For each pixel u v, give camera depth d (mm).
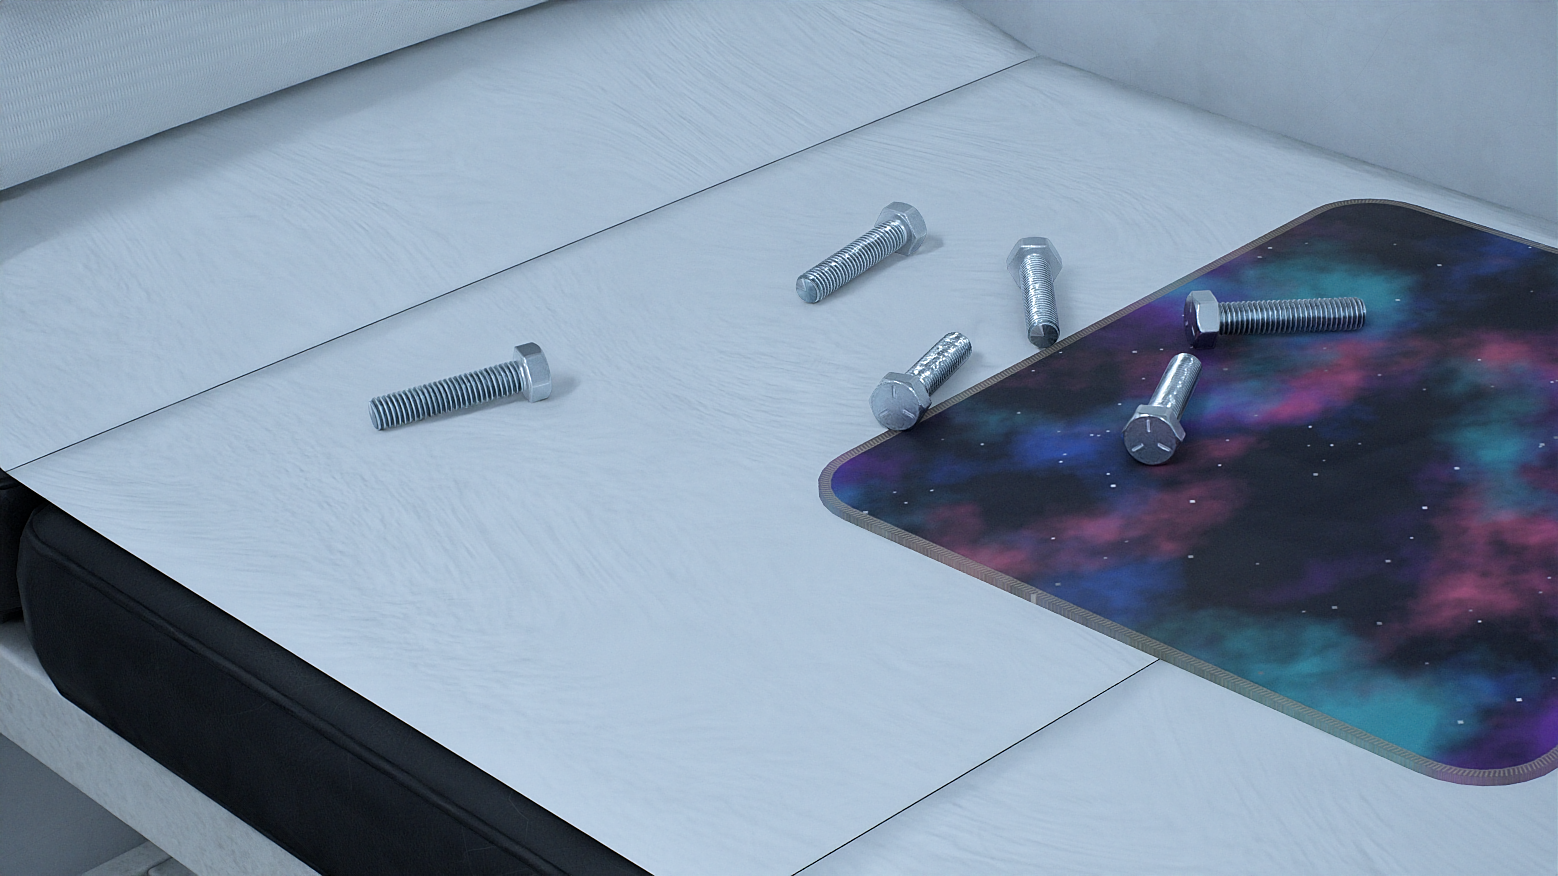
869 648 997
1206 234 1267
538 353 1151
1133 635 992
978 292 1227
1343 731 939
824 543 1058
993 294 1225
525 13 1417
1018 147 1354
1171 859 890
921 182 1324
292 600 1038
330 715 988
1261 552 1035
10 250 1227
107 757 1157
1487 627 988
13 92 1195
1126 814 911
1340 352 1162
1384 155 1353
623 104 1367
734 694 976
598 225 1292
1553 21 1263
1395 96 1337
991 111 1390
